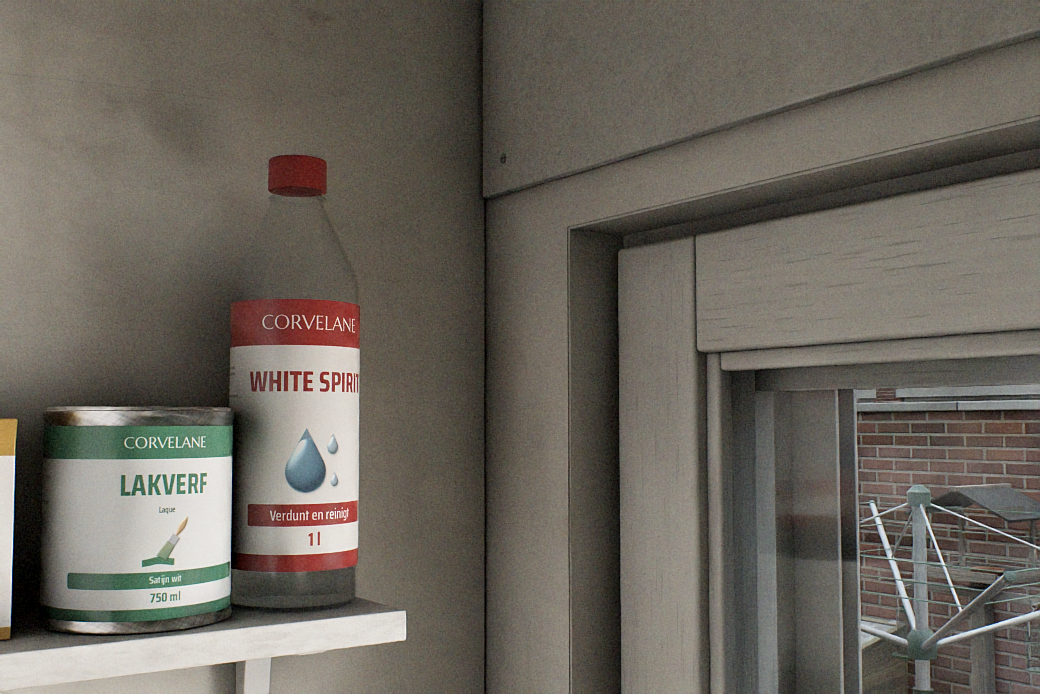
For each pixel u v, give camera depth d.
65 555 0.601
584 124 0.761
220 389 0.745
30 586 0.671
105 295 0.706
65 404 0.688
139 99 0.725
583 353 0.789
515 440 0.832
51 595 0.606
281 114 0.781
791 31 0.612
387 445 0.814
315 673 0.772
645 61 0.711
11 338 0.673
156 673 0.710
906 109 0.561
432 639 0.826
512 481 0.833
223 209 0.753
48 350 0.684
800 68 0.606
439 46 0.858
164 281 0.728
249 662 0.727
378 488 0.808
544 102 0.800
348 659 0.787
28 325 0.679
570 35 0.778
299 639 0.634
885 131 0.571
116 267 0.711
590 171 0.770
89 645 0.570
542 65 0.804
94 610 0.594
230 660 0.611
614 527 0.796
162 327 0.725
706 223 0.747
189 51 0.746
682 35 0.684
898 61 0.554
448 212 0.855
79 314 0.696
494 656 0.844
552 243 0.803
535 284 0.818
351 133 0.811
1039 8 0.494
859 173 0.613
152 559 0.601
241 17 0.768
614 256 0.810
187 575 0.612
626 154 0.726
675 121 0.686
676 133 0.685
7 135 0.678
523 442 0.823
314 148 0.794
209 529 0.626
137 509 0.600
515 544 0.827
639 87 0.715
